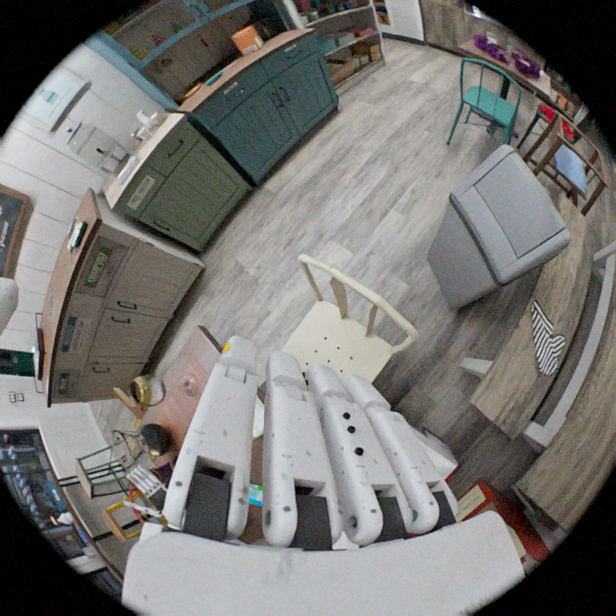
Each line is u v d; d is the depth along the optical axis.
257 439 0.613
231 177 1.443
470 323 1.115
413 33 1.282
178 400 0.719
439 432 1.079
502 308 1.057
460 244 0.750
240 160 1.355
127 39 0.361
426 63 1.385
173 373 0.741
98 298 1.065
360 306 1.324
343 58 1.491
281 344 1.436
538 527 0.433
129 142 1.019
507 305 1.047
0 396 0.845
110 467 1.570
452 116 1.260
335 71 1.346
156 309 1.526
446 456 0.778
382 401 0.095
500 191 0.478
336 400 0.083
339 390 0.091
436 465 0.748
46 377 0.922
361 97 1.537
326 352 0.889
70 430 1.648
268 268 1.536
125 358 1.514
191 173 1.202
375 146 1.429
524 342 0.647
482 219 0.563
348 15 0.968
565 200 0.586
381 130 1.433
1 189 0.340
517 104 0.511
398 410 1.175
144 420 0.772
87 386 1.286
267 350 1.458
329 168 1.511
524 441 0.864
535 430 0.707
